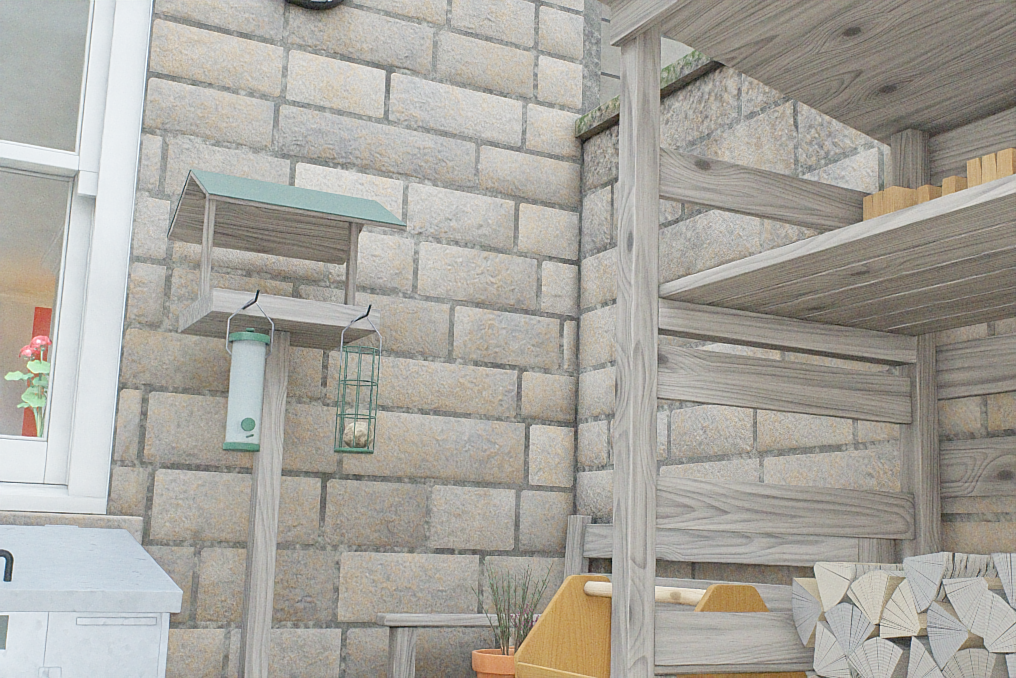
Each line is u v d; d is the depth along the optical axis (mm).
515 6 3095
